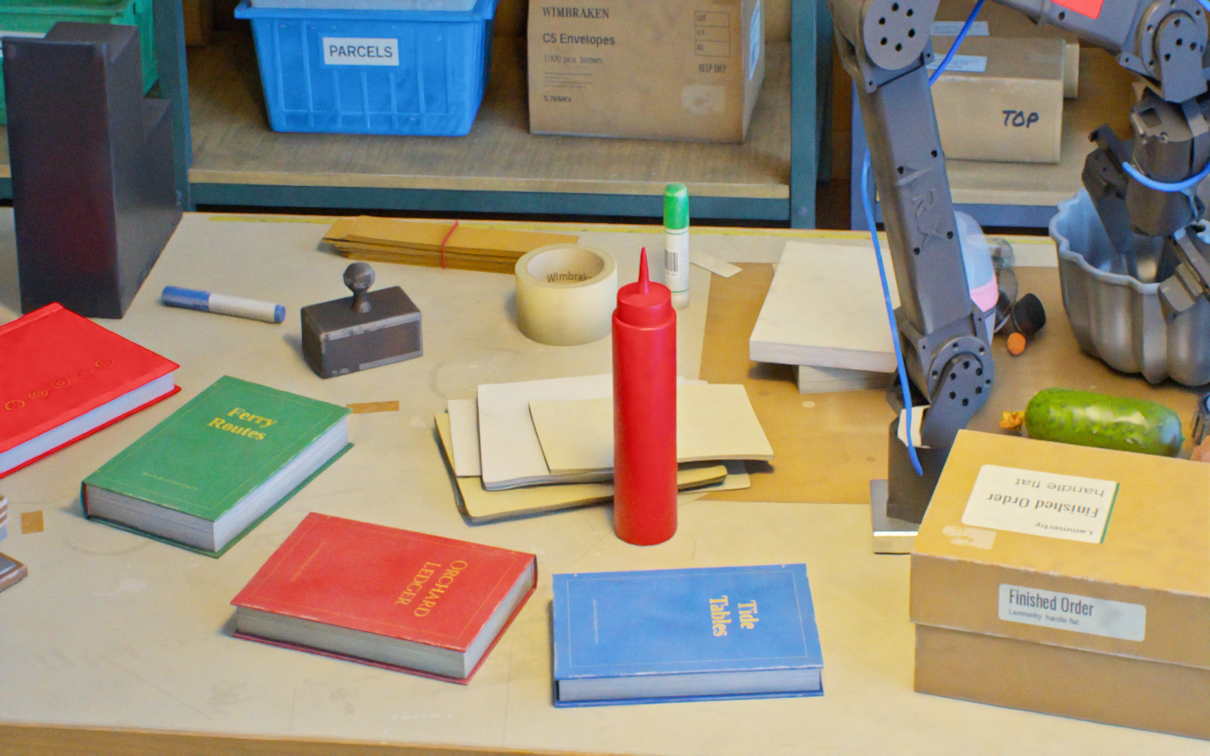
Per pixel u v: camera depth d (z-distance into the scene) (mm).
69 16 4780
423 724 2128
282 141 4793
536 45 4731
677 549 2343
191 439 2464
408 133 4793
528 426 2488
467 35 4705
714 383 2601
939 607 2111
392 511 2413
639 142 4742
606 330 2693
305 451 2455
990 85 4581
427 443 2518
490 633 2216
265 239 2915
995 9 4974
